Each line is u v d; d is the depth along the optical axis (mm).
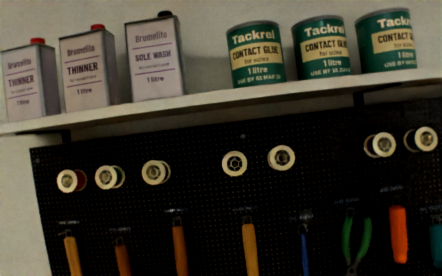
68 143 659
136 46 521
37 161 665
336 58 488
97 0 671
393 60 473
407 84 512
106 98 531
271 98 495
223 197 640
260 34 485
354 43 635
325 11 636
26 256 714
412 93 630
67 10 677
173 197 648
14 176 706
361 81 426
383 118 609
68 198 666
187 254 651
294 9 641
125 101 676
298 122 622
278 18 645
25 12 685
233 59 515
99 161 656
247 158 633
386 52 478
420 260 616
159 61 521
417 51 625
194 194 644
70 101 535
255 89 438
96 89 531
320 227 629
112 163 654
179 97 446
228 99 441
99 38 526
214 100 443
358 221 622
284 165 576
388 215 617
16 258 716
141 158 649
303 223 631
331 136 621
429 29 621
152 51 521
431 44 622
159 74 522
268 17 646
